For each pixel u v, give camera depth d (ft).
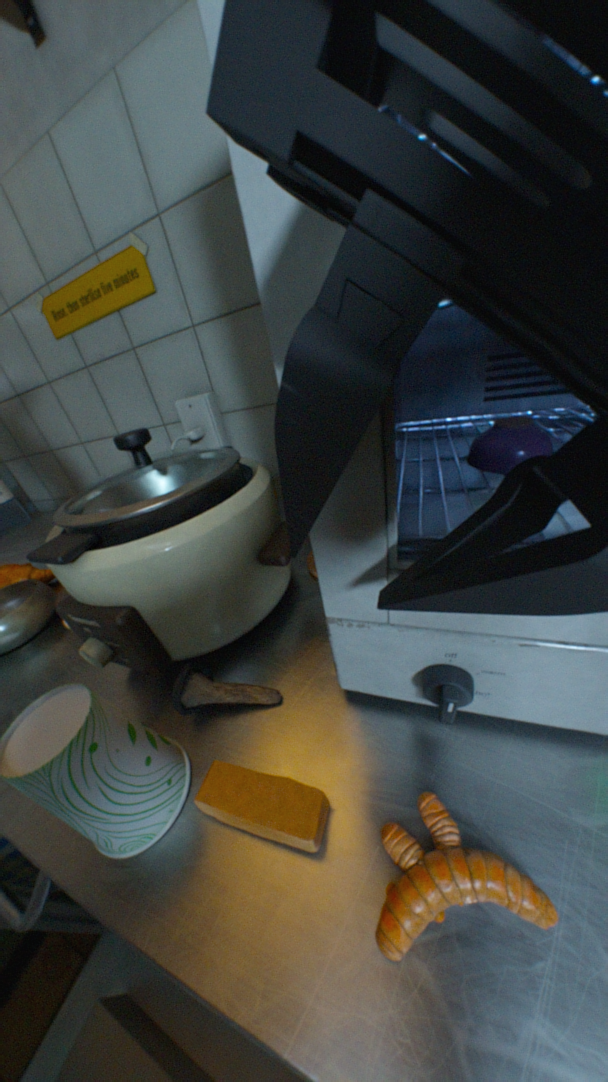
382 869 0.506
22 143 1.298
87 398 2.101
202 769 0.715
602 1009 0.338
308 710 0.796
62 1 0.973
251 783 0.602
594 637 0.437
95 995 1.676
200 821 0.622
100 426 2.221
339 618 0.628
